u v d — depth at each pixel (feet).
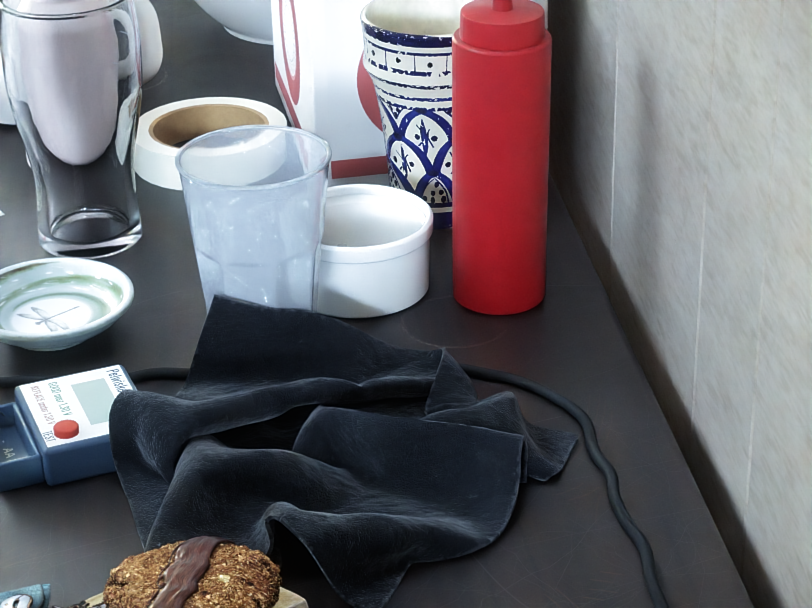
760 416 3.041
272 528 2.936
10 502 3.179
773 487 3.000
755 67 2.919
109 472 3.246
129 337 3.662
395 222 3.873
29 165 4.334
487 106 3.503
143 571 2.677
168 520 3.002
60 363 3.581
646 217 3.710
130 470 3.222
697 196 3.319
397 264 3.671
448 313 3.719
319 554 2.886
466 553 3.004
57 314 3.689
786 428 2.907
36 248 4.005
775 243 2.889
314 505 3.113
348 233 3.907
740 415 3.156
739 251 3.086
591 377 3.495
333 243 3.906
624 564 2.992
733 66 3.036
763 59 2.875
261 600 2.642
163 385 3.502
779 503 2.974
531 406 3.411
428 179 3.973
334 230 3.895
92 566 3.017
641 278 3.793
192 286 3.840
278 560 2.980
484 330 3.657
